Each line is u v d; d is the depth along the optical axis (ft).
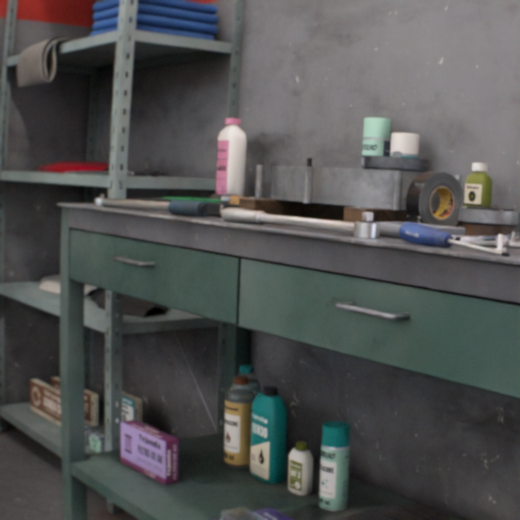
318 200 6.035
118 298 8.824
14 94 10.053
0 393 10.274
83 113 10.740
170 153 9.553
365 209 5.479
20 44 10.012
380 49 7.235
